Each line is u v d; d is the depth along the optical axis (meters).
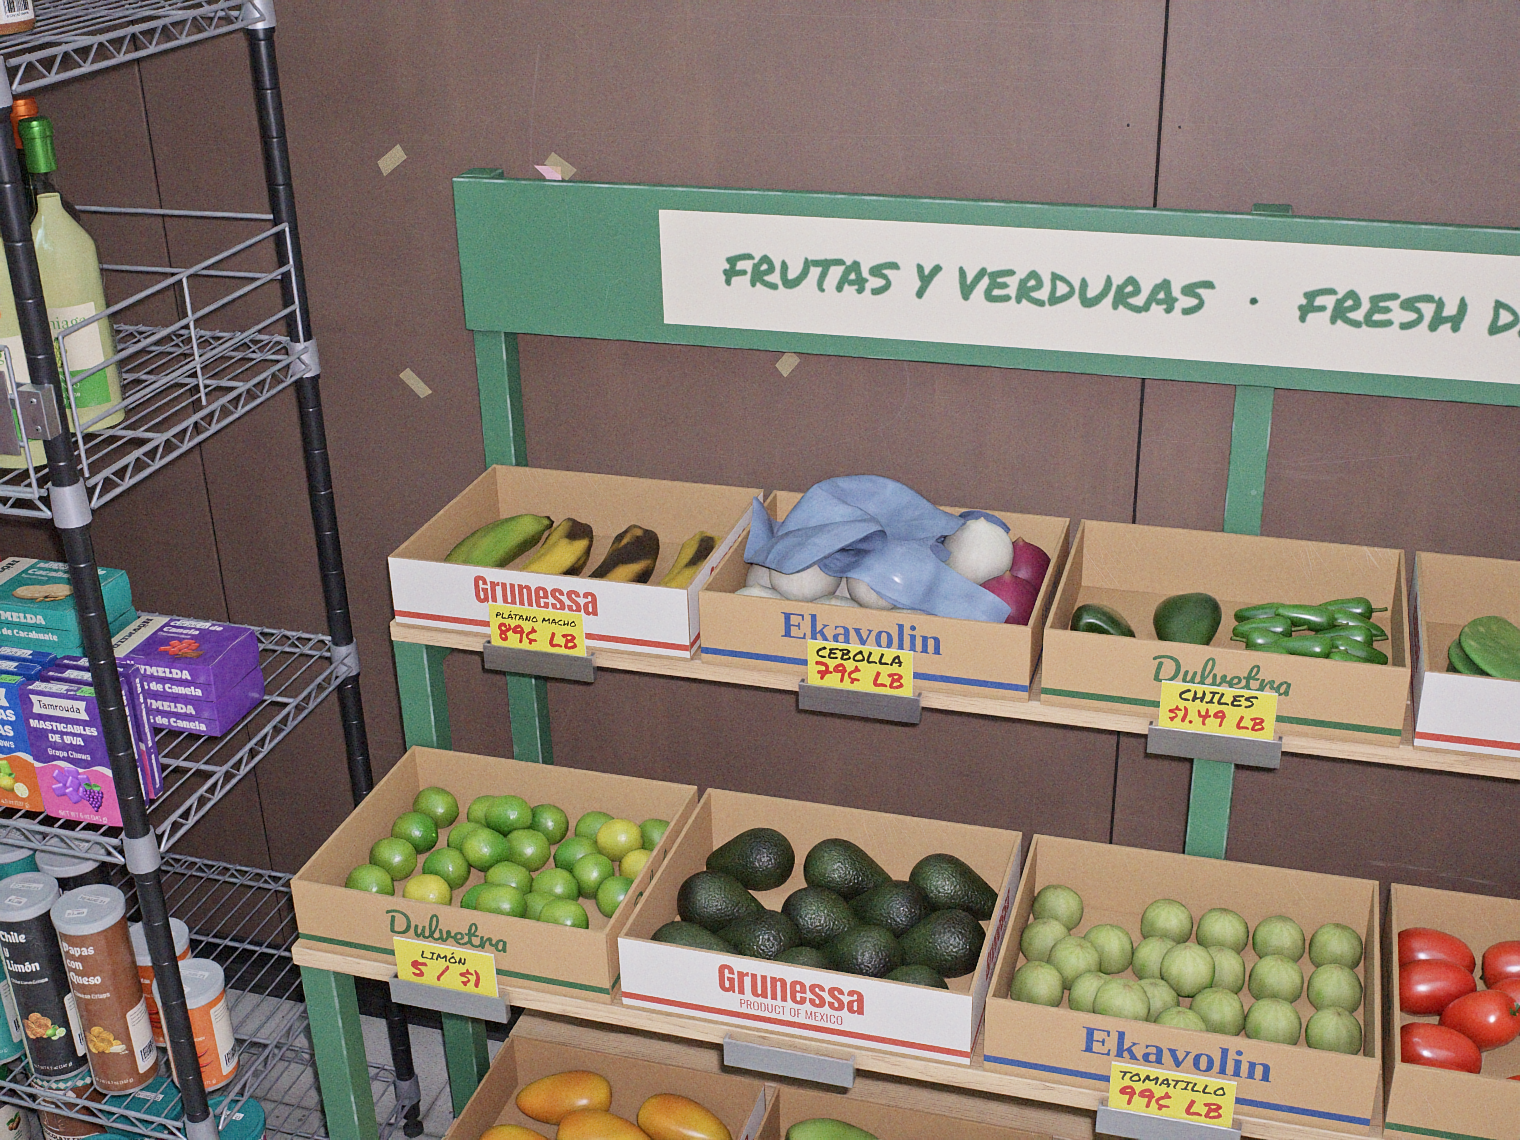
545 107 2.020
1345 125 1.778
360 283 2.187
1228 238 1.798
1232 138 1.816
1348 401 1.893
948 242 1.884
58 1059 1.984
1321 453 1.925
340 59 2.069
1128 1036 1.588
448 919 1.769
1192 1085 1.577
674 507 2.131
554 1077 2.274
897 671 1.814
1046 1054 1.623
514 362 2.146
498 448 2.175
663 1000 1.731
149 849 1.779
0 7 1.547
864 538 1.883
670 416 2.138
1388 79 1.748
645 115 1.990
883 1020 1.662
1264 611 1.904
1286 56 1.767
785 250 1.941
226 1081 1.984
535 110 2.026
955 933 1.740
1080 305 1.871
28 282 1.529
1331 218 1.767
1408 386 1.806
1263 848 2.148
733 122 1.964
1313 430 1.917
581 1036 2.439
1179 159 1.840
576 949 1.736
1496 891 2.080
